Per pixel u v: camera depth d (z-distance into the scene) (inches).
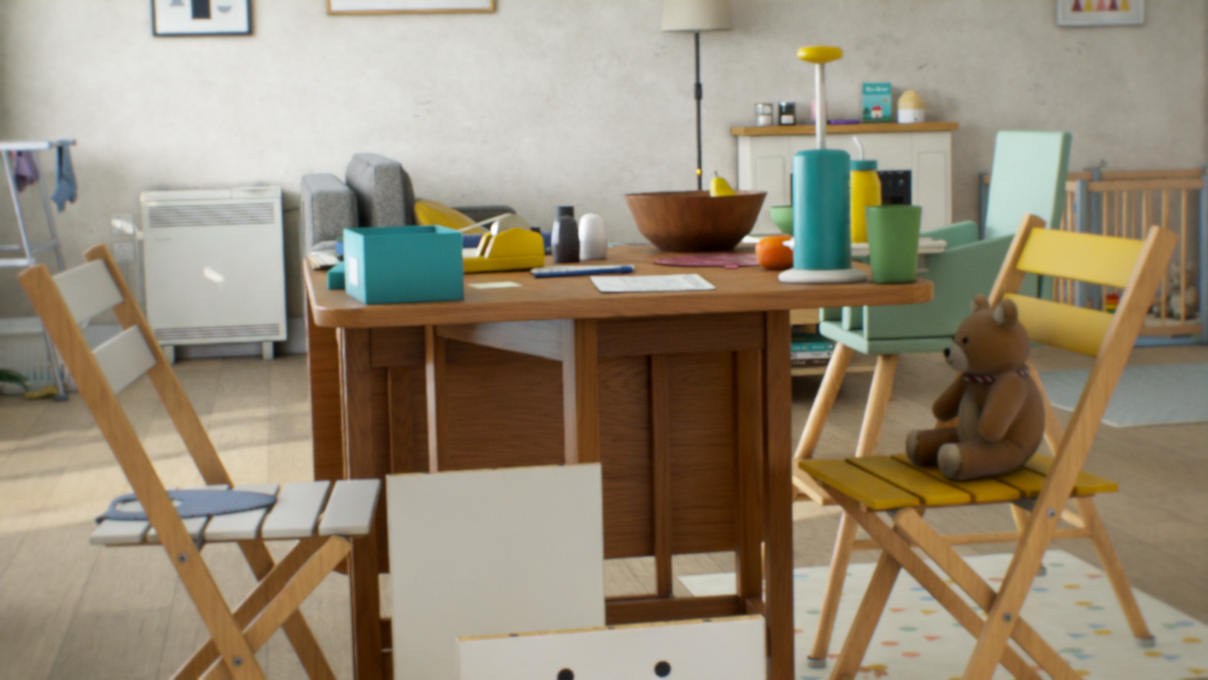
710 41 327.48
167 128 313.94
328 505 102.23
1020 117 338.20
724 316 119.28
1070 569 159.15
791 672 122.35
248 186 317.11
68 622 150.71
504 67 322.08
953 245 148.71
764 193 122.56
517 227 111.30
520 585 90.32
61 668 137.98
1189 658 133.05
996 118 337.48
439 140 321.57
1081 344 103.37
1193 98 343.24
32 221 311.94
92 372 93.37
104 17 310.42
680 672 62.00
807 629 142.88
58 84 310.34
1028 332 109.68
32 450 231.14
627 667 61.66
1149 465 204.06
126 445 93.87
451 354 116.67
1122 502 185.68
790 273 100.20
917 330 135.90
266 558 110.44
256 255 311.74
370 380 115.87
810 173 99.08
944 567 99.98
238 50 314.51
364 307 92.74
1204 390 253.99
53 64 309.88
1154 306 345.57
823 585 155.89
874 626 115.07
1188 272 333.93
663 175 328.59
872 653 136.20
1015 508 154.69
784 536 121.30
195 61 313.55
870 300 96.85
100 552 175.09
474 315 93.56
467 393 129.02
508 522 89.89
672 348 118.94
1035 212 139.28
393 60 318.88
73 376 93.33
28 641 145.44
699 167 322.05
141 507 102.89
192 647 142.64
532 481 89.89
